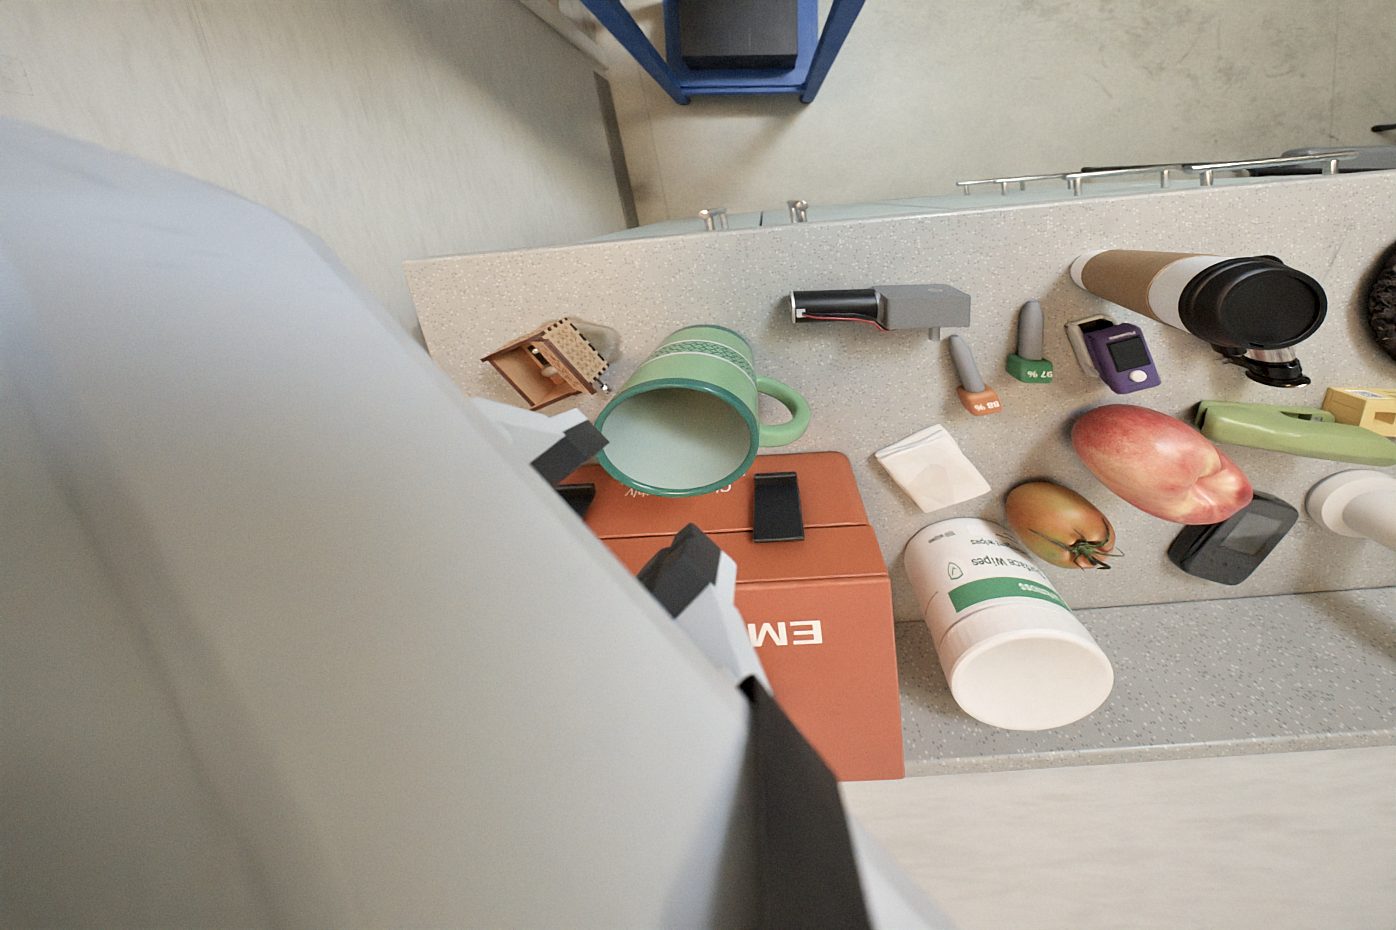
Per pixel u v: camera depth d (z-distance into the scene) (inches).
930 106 45.21
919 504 12.66
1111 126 45.50
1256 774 10.14
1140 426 10.62
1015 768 10.48
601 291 12.13
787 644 8.69
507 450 2.25
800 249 11.91
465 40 22.74
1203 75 44.60
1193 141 45.74
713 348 10.10
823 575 8.67
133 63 10.22
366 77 16.43
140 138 10.13
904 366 12.48
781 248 11.90
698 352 9.66
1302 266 11.94
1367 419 11.82
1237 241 11.83
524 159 26.62
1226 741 10.40
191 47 11.34
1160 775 10.26
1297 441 11.04
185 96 11.06
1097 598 13.81
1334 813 9.44
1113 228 11.78
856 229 11.81
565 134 32.97
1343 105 45.07
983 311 12.19
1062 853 9.23
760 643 8.67
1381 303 11.58
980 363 12.46
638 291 12.13
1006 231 11.80
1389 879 8.53
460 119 21.36
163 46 10.80
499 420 2.88
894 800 10.25
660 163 46.30
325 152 14.42
